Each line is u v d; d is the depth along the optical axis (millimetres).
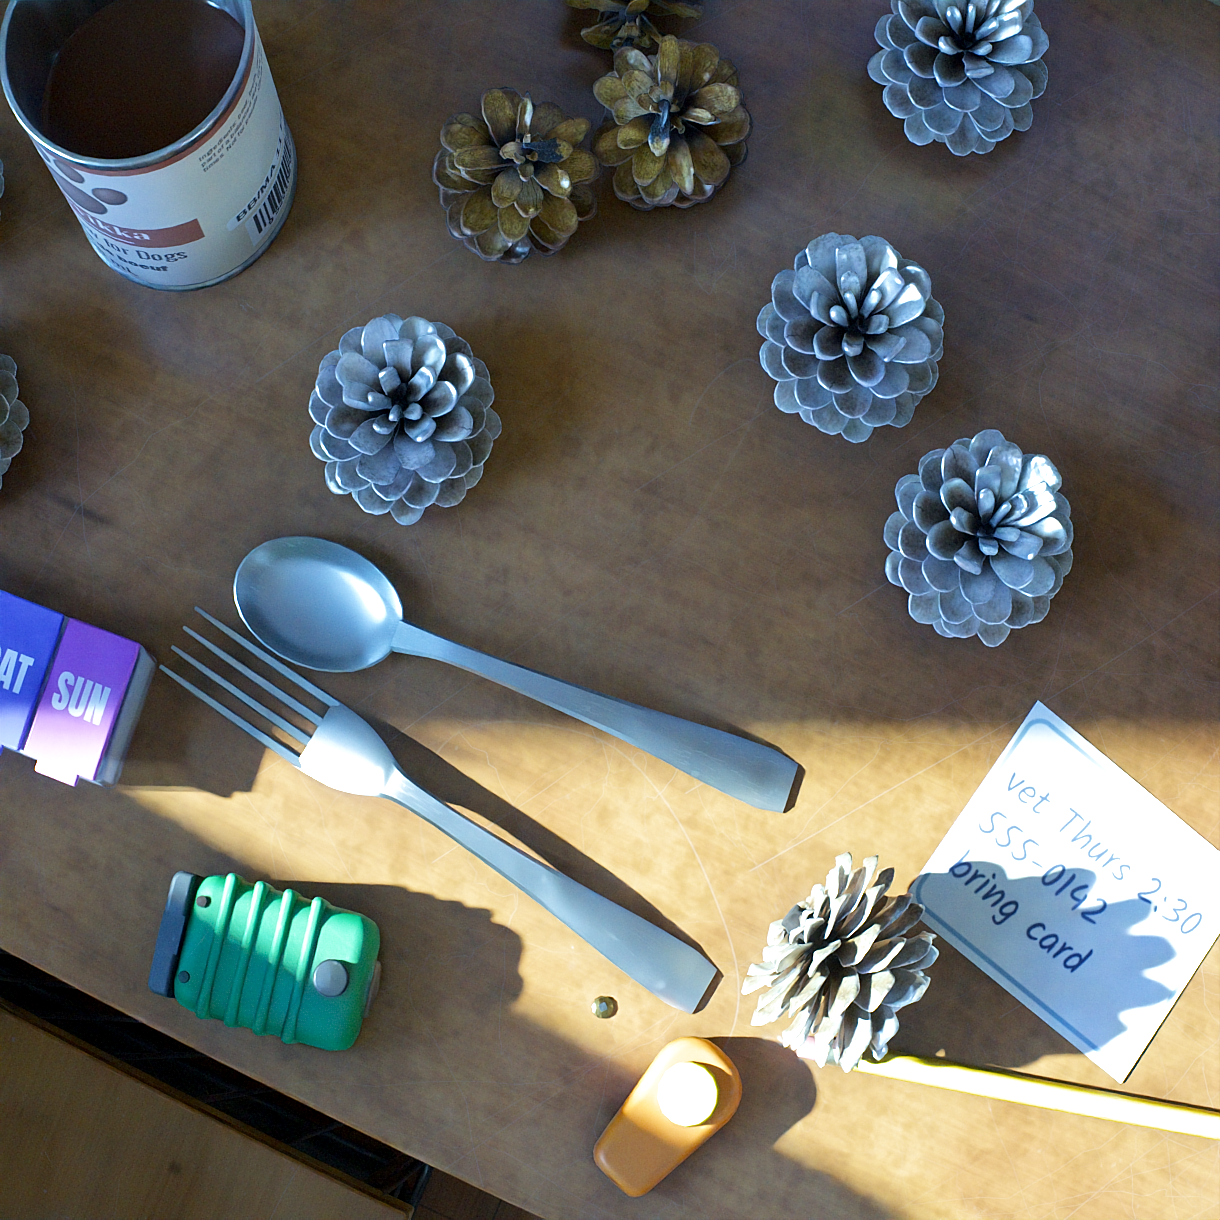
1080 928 683
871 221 722
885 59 704
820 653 697
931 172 725
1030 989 679
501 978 679
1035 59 693
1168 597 701
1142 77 732
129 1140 857
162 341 713
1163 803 690
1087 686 696
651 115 680
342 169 724
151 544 702
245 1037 676
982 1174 670
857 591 701
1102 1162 671
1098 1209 668
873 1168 670
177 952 655
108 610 698
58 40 658
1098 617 700
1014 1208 668
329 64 730
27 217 720
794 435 709
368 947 656
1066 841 687
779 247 720
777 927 669
